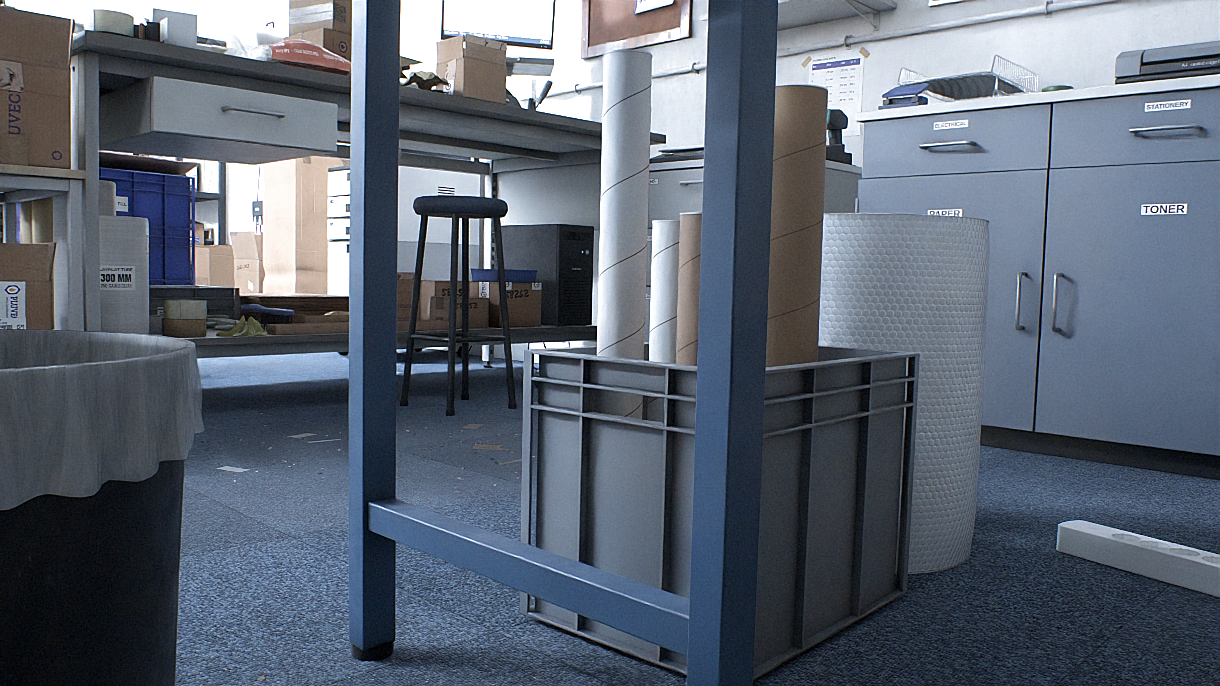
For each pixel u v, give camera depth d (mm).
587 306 3349
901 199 2399
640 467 966
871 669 969
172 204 3315
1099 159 2059
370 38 912
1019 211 2187
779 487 946
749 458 630
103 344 623
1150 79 1989
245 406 2678
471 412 2682
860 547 1078
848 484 1062
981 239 1306
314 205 4897
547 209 3661
